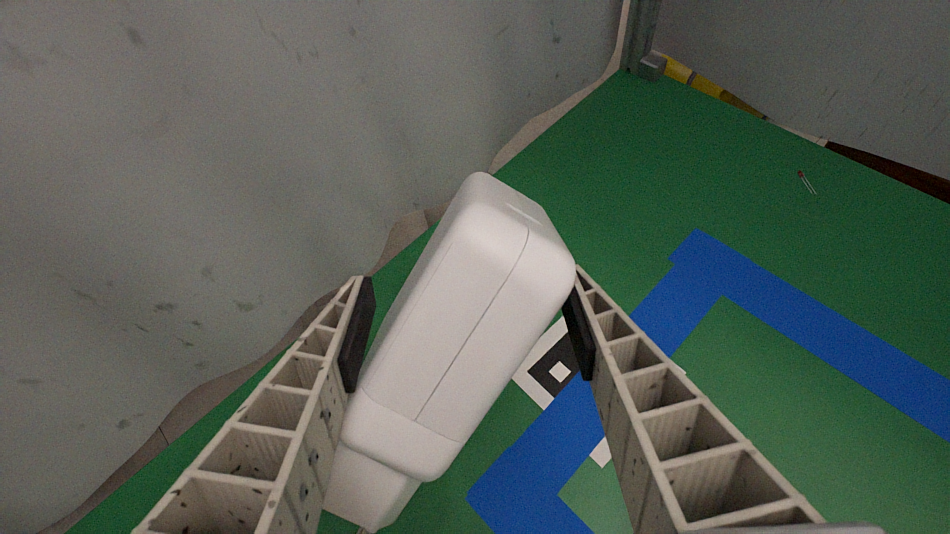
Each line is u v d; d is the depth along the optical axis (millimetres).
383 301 367
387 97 310
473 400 103
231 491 71
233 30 209
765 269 346
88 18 181
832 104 378
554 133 440
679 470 70
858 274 336
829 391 298
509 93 398
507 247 94
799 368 308
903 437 281
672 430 81
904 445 279
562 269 96
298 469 75
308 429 80
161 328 285
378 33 274
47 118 186
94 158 206
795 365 309
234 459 81
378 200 369
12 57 171
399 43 284
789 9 361
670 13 447
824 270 341
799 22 359
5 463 259
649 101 448
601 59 453
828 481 273
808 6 349
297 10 240
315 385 88
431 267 97
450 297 96
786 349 315
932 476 269
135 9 186
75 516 1171
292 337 1363
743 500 73
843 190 374
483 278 95
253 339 337
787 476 277
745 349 318
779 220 366
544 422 307
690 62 461
